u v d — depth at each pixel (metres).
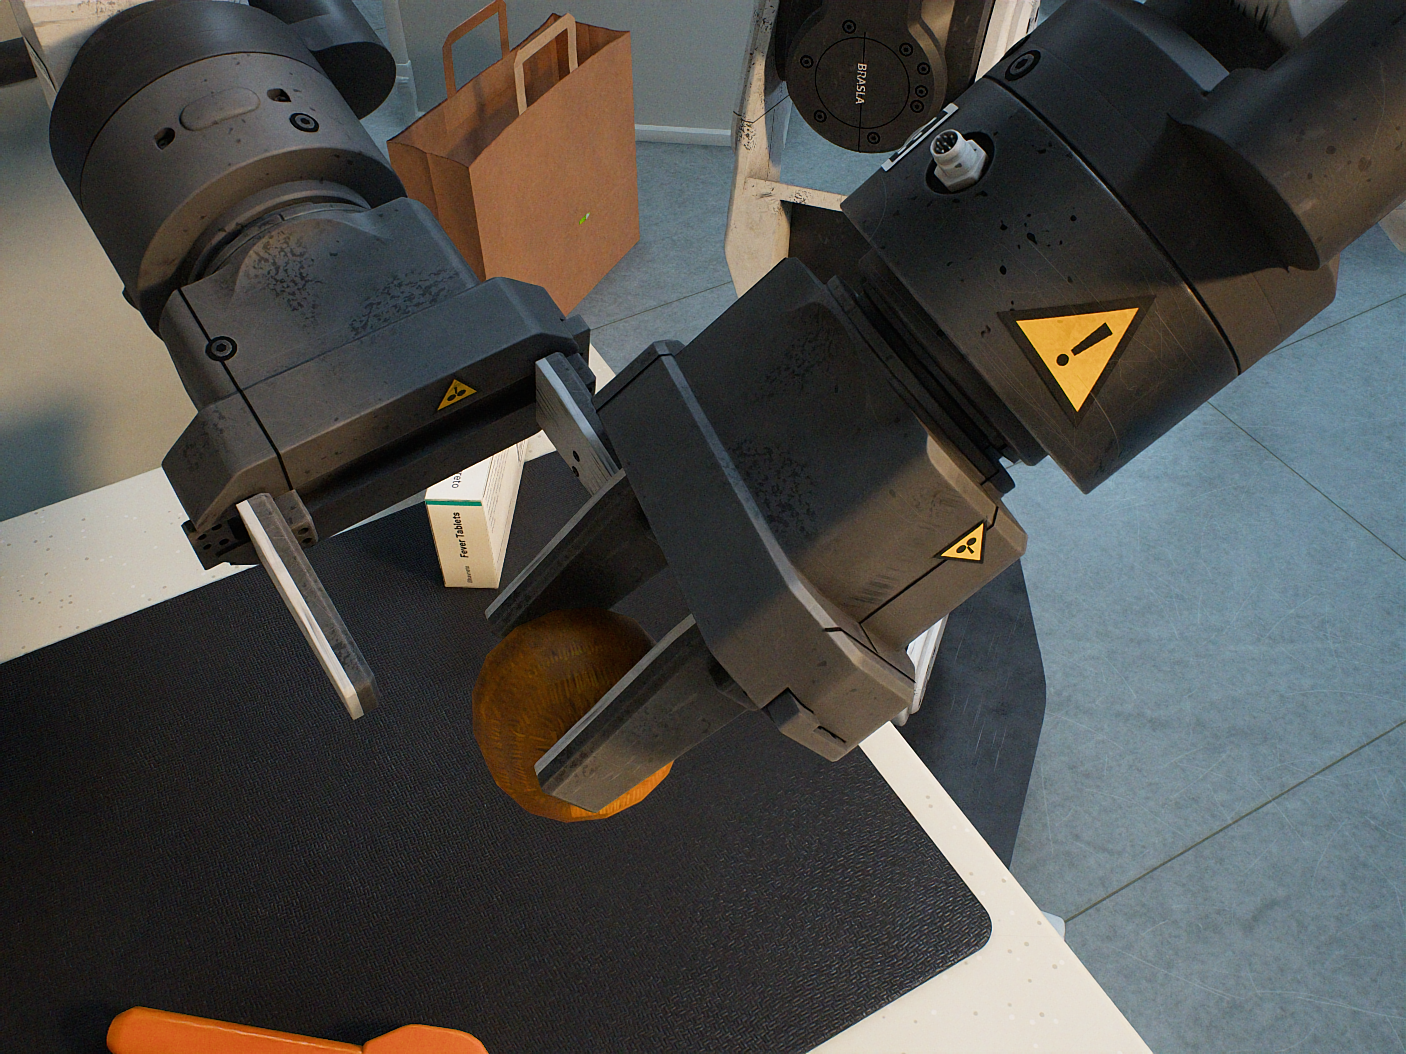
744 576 0.277
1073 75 0.261
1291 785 1.560
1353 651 1.696
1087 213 0.255
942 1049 0.456
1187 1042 1.352
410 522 0.631
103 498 0.647
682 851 0.508
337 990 0.472
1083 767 1.581
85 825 0.519
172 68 0.376
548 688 0.323
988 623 1.518
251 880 0.502
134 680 0.568
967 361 0.275
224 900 0.496
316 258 0.373
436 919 0.490
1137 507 1.878
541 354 0.378
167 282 0.382
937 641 1.353
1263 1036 1.355
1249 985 1.393
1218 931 1.435
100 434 1.278
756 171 0.894
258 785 0.531
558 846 0.510
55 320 1.181
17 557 0.621
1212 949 1.421
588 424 0.371
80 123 0.383
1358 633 1.716
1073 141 0.256
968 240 0.262
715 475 0.296
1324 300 0.273
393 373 0.356
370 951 0.482
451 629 0.585
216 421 0.343
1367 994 1.385
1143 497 1.891
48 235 1.129
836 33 0.807
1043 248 0.257
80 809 0.524
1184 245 0.253
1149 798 1.550
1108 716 1.631
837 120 0.849
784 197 0.867
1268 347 0.278
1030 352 0.261
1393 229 0.292
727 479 0.293
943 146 0.269
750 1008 0.465
